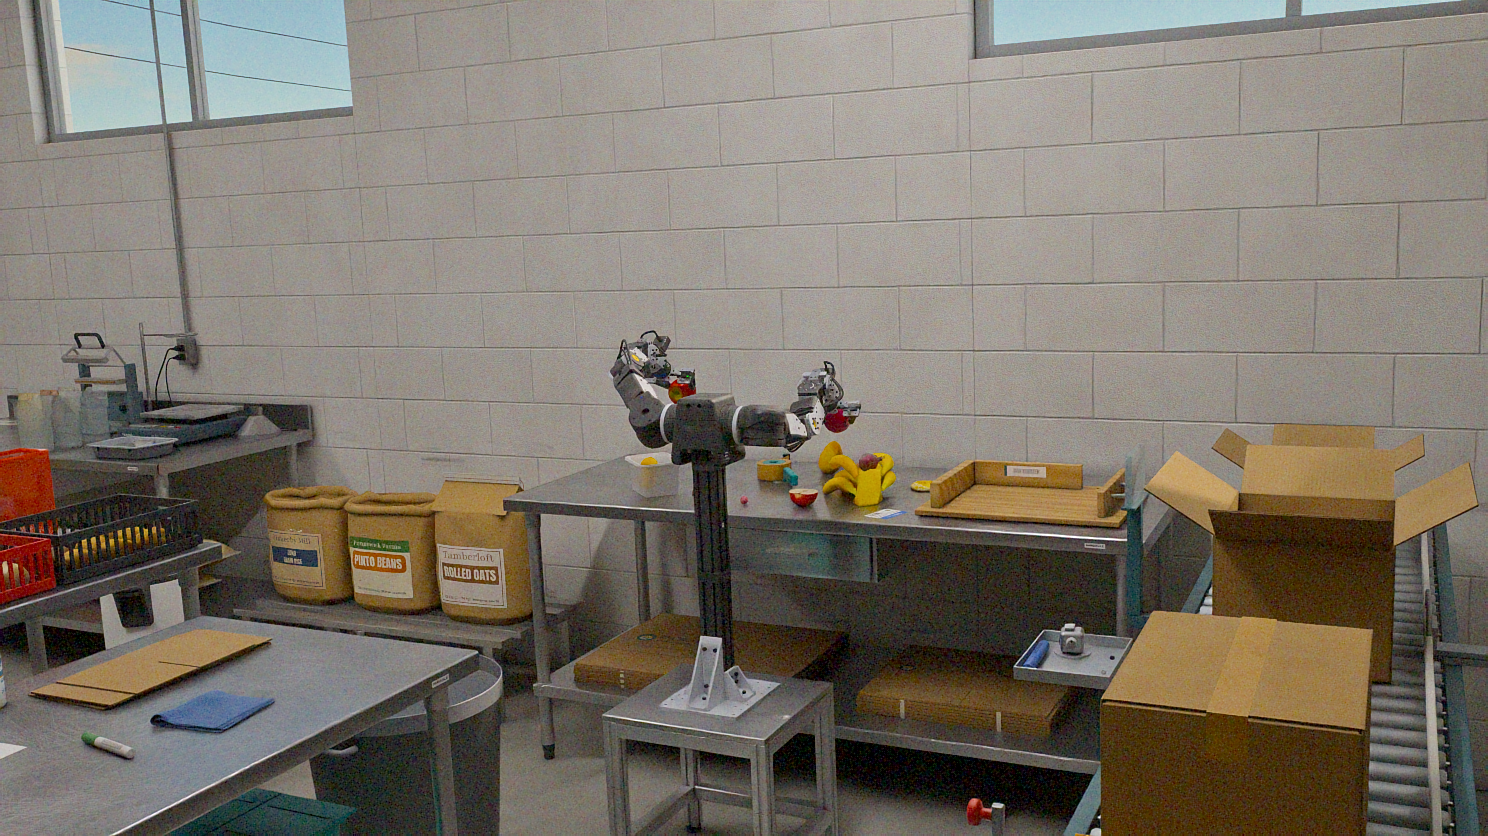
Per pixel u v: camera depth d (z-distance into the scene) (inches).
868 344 170.44
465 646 207.29
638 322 184.68
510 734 175.73
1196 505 102.10
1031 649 91.05
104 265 228.91
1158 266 153.48
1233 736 64.19
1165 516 139.33
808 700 131.78
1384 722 88.89
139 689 96.90
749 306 176.91
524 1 184.56
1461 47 137.10
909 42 162.00
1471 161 138.30
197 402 222.52
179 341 221.34
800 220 171.83
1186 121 149.72
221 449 196.81
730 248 176.78
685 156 177.54
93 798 79.91
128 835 75.82
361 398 208.57
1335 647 72.82
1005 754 139.79
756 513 147.18
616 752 130.34
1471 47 136.72
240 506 223.79
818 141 169.07
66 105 236.73
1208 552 156.07
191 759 85.19
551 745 166.66
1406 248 142.16
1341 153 143.44
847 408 144.04
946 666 158.19
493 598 181.94
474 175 192.73
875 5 163.12
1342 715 63.46
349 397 209.61
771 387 177.37
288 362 214.03
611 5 178.81
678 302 181.46
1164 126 150.81
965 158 161.25
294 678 99.71
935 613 172.23
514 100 187.79
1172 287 153.17
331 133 202.92
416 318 201.40
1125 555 129.63
